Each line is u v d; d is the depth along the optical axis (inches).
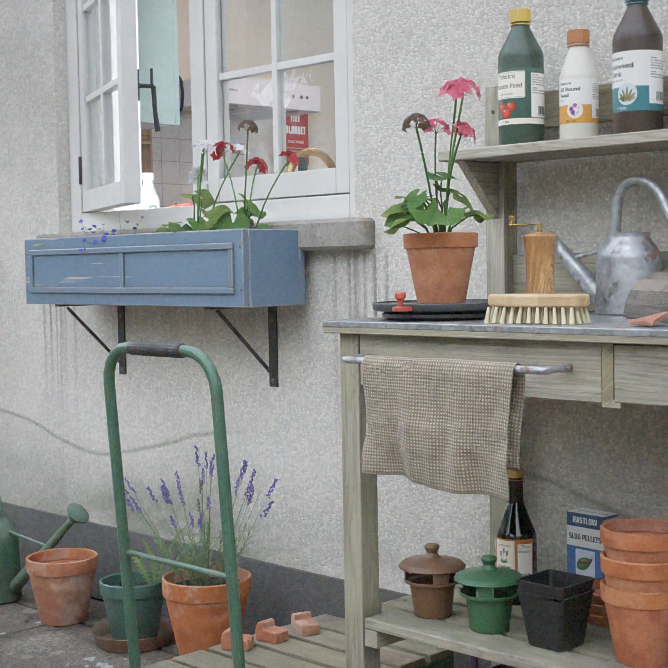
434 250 85.03
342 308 114.32
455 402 76.84
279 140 122.24
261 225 114.63
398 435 80.60
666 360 70.22
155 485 135.48
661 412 91.91
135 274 121.91
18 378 153.95
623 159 93.08
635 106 85.72
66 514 147.98
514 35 93.13
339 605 116.30
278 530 121.93
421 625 85.63
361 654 88.10
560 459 98.36
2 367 156.46
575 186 96.13
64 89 146.09
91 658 122.37
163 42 165.59
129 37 126.47
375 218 110.89
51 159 146.44
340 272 114.26
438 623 86.02
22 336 152.82
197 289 114.99
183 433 131.61
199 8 128.79
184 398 131.20
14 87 151.28
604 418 95.35
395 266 109.52
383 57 109.28
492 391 75.05
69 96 145.99
